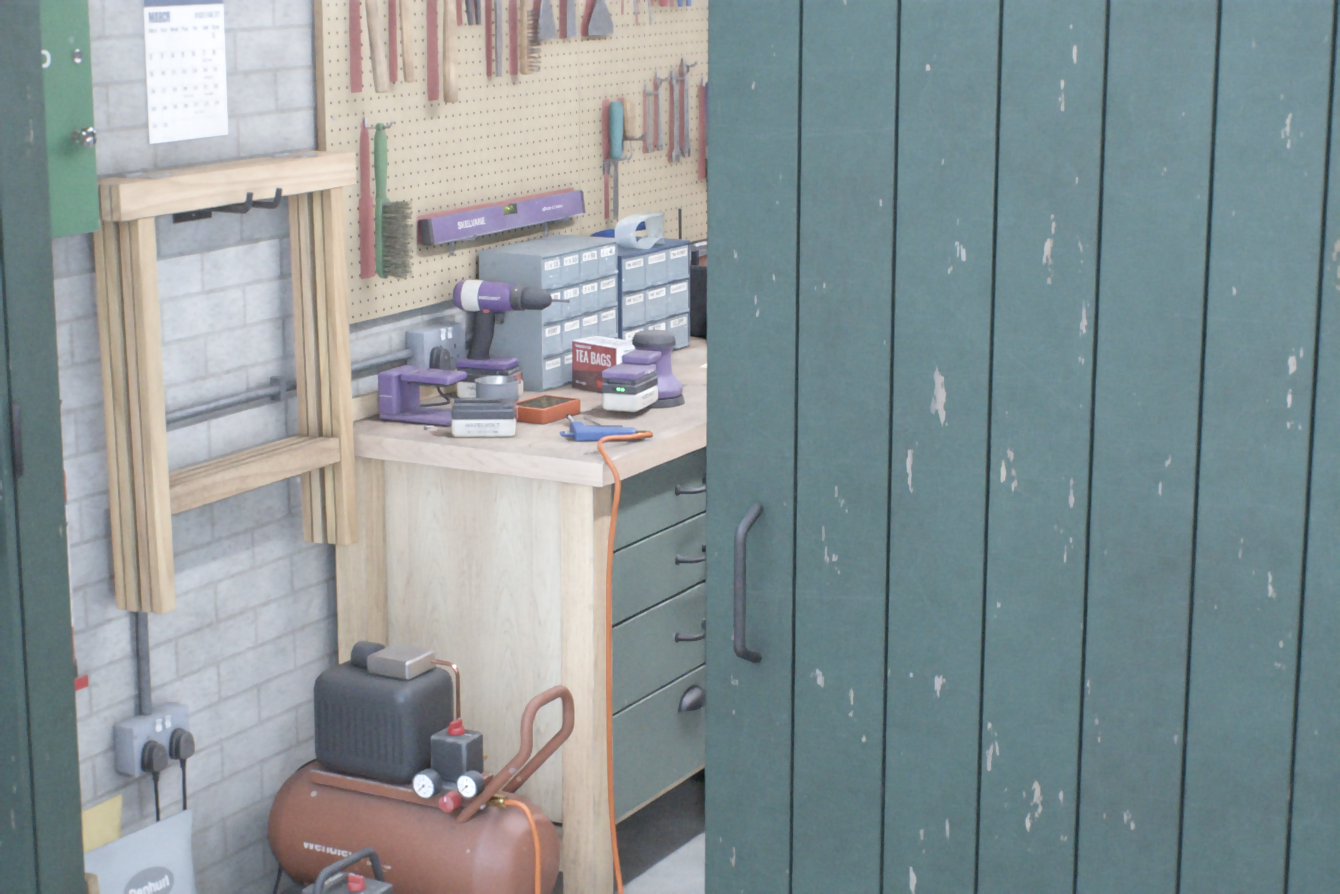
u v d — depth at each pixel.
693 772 4.868
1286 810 2.562
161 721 4.202
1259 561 2.525
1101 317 2.558
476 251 4.981
